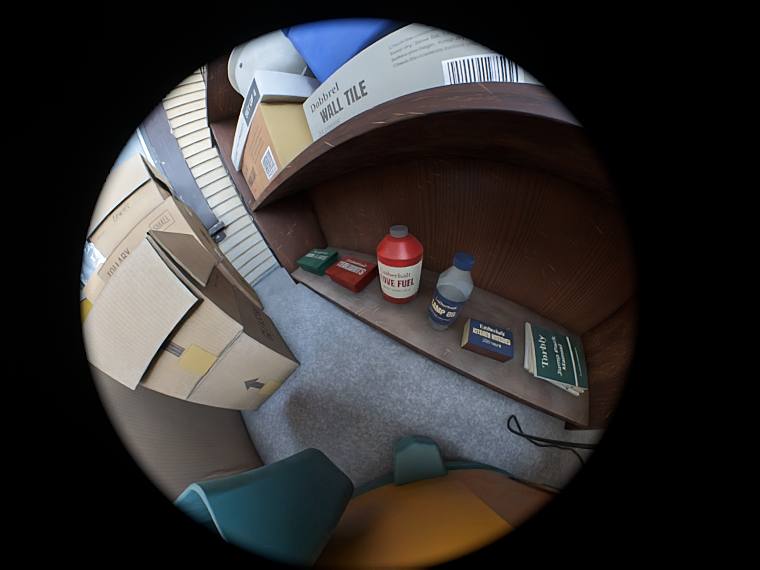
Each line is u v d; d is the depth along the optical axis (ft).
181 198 0.804
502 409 0.527
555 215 0.277
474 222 0.764
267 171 0.603
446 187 0.724
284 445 0.661
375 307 1.217
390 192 1.042
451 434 0.564
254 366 0.779
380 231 1.469
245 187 0.996
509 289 0.844
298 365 1.175
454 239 0.981
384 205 1.186
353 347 1.245
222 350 0.570
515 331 0.700
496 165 0.389
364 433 0.715
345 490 0.187
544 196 0.277
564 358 0.321
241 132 0.367
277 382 1.013
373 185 1.078
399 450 0.412
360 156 0.461
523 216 0.463
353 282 1.273
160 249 0.204
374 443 0.651
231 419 0.674
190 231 0.755
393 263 0.862
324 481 0.194
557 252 0.371
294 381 1.087
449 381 0.837
